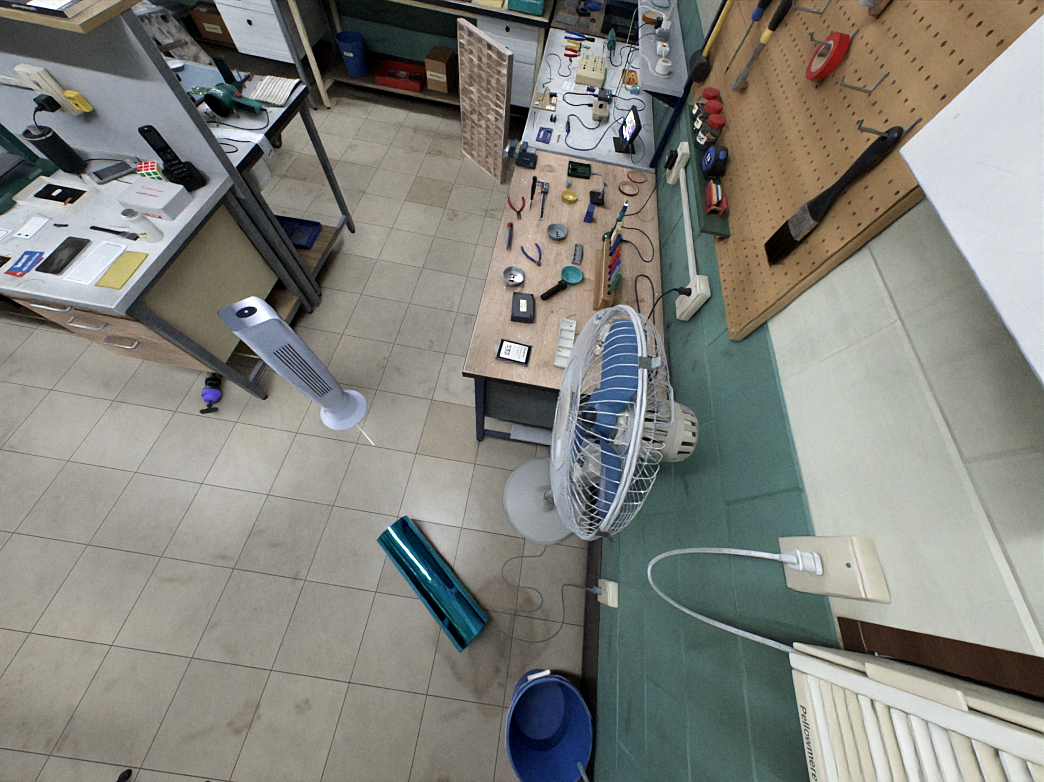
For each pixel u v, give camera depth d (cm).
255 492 154.4
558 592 149.2
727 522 70.6
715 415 81.0
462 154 278.0
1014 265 25.0
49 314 117.7
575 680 136.5
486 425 179.2
